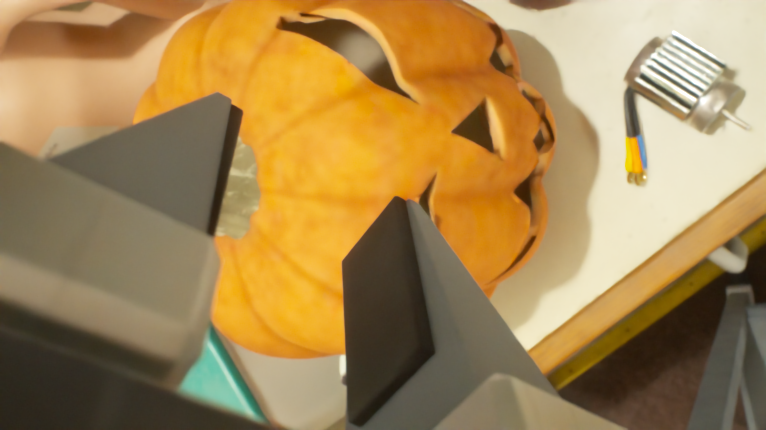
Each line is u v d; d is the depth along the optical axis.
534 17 0.380
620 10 0.355
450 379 0.062
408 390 0.067
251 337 0.278
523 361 0.068
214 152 0.064
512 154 0.278
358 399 0.071
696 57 0.314
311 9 0.262
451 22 0.280
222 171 0.067
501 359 0.065
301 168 0.241
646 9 0.348
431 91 0.252
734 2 0.326
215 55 0.259
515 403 0.053
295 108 0.241
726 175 0.337
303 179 0.241
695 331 1.192
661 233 0.357
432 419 0.062
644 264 0.364
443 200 0.258
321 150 0.237
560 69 0.375
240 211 0.252
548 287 0.394
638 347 1.249
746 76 0.327
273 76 0.244
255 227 0.255
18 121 0.342
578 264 0.383
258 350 0.288
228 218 0.251
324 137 0.236
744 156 0.332
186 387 0.403
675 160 0.349
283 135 0.243
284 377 0.412
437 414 0.061
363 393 0.071
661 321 1.221
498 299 0.412
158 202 0.051
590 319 0.383
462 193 0.265
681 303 1.199
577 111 0.373
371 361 0.073
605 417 1.298
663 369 1.229
